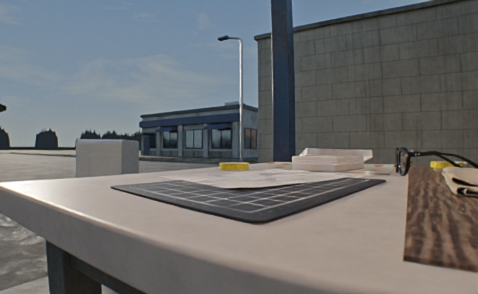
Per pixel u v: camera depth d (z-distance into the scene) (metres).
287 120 1.872
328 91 3.475
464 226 0.139
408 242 0.120
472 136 2.588
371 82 3.177
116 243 0.160
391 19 3.028
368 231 0.149
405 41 2.949
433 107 2.798
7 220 2.799
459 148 2.655
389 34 3.046
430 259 0.099
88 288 0.325
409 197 0.235
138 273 0.148
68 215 0.196
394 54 3.022
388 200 0.237
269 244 0.134
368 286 0.087
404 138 2.971
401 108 2.989
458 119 2.661
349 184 0.337
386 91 3.081
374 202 0.231
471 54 2.587
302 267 0.105
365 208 0.209
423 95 2.855
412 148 2.922
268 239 0.141
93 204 0.222
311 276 0.097
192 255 0.126
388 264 0.103
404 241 0.121
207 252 0.124
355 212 0.197
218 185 0.335
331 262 0.109
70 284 0.306
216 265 0.118
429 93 2.820
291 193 0.276
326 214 0.194
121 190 0.295
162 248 0.137
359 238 0.137
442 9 2.726
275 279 0.103
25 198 0.251
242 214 0.188
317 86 3.556
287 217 0.188
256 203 0.226
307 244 0.132
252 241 0.139
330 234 0.147
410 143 2.934
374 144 3.160
